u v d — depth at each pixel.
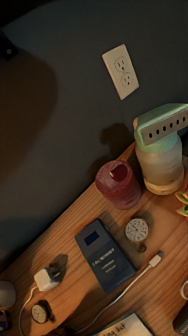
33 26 0.149
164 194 0.264
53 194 0.333
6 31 0.132
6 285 0.260
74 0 0.152
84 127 0.301
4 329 0.182
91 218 0.310
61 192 0.345
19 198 0.281
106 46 0.234
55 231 0.329
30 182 0.282
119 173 0.251
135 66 0.296
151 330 0.140
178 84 0.425
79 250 0.277
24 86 0.195
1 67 0.159
